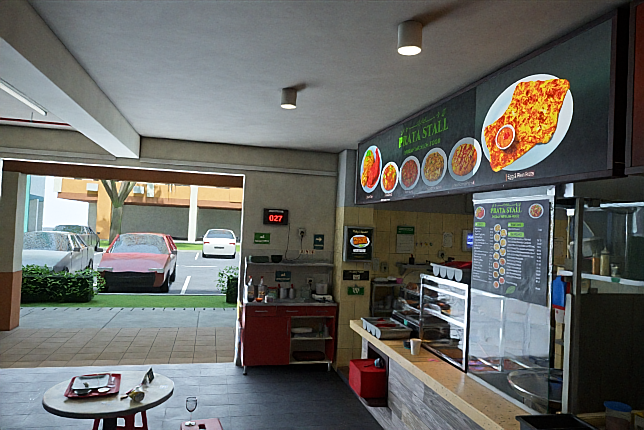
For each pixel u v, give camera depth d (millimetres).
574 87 2148
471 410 2625
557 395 2810
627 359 2491
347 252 5755
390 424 4082
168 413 4352
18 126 5329
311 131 4865
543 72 2358
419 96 3414
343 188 5920
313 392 5073
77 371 5403
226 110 4116
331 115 4123
